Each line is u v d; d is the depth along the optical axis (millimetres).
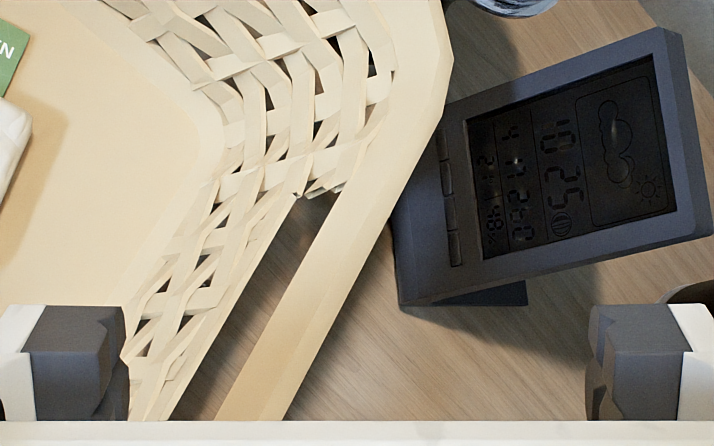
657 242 348
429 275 404
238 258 324
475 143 397
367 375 406
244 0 344
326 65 348
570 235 369
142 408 301
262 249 318
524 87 383
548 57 492
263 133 363
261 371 276
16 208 346
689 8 1183
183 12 357
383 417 406
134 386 316
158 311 333
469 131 399
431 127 311
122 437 115
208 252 342
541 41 491
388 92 329
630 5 529
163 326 324
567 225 370
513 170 385
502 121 390
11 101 352
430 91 314
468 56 466
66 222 354
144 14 365
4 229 342
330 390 396
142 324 363
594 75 367
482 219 392
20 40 356
